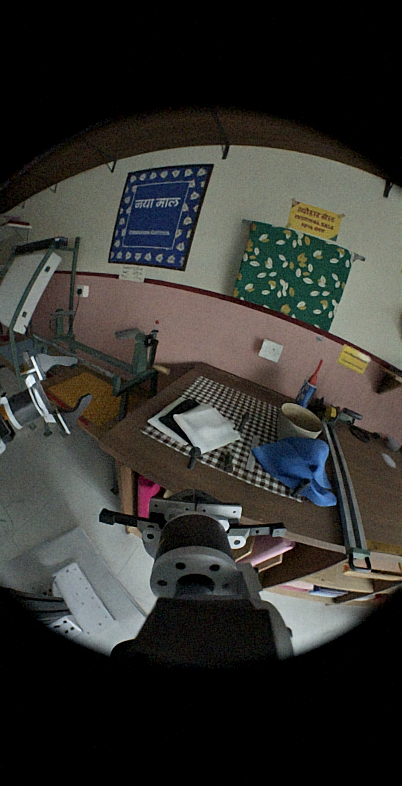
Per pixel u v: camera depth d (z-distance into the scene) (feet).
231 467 1.478
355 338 2.403
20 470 3.044
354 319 2.308
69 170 2.421
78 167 2.371
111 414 3.381
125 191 2.606
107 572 1.324
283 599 2.135
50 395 3.211
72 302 4.068
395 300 1.906
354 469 1.800
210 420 1.906
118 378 2.469
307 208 1.896
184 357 3.658
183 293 3.176
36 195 3.281
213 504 0.532
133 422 1.755
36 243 3.034
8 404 0.708
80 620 0.804
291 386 3.108
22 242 4.249
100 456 4.251
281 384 3.164
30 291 3.014
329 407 2.588
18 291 3.119
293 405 2.142
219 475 1.464
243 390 2.929
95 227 3.181
